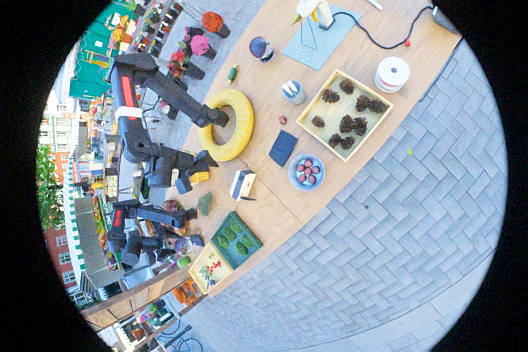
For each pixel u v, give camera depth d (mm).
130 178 3883
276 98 492
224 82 601
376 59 331
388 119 340
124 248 382
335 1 349
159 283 827
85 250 5019
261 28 493
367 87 329
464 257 667
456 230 715
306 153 460
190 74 1645
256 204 564
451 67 633
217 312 2192
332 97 379
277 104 492
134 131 280
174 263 982
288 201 501
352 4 327
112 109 1438
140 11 910
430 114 778
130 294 578
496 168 539
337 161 418
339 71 357
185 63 1624
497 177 537
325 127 420
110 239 373
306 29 410
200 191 725
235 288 1850
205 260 762
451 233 735
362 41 339
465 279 639
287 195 501
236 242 629
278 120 495
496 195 543
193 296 1973
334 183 426
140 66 280
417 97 295
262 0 1303
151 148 304
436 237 794
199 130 620
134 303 736
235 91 518
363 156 382
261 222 560
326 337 1249
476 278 586
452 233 731
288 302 1454
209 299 2247
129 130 272
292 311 1441
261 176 544
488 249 557
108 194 2128
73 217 3778
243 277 1743
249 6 1396
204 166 427
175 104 422
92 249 5344
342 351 1157
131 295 578
